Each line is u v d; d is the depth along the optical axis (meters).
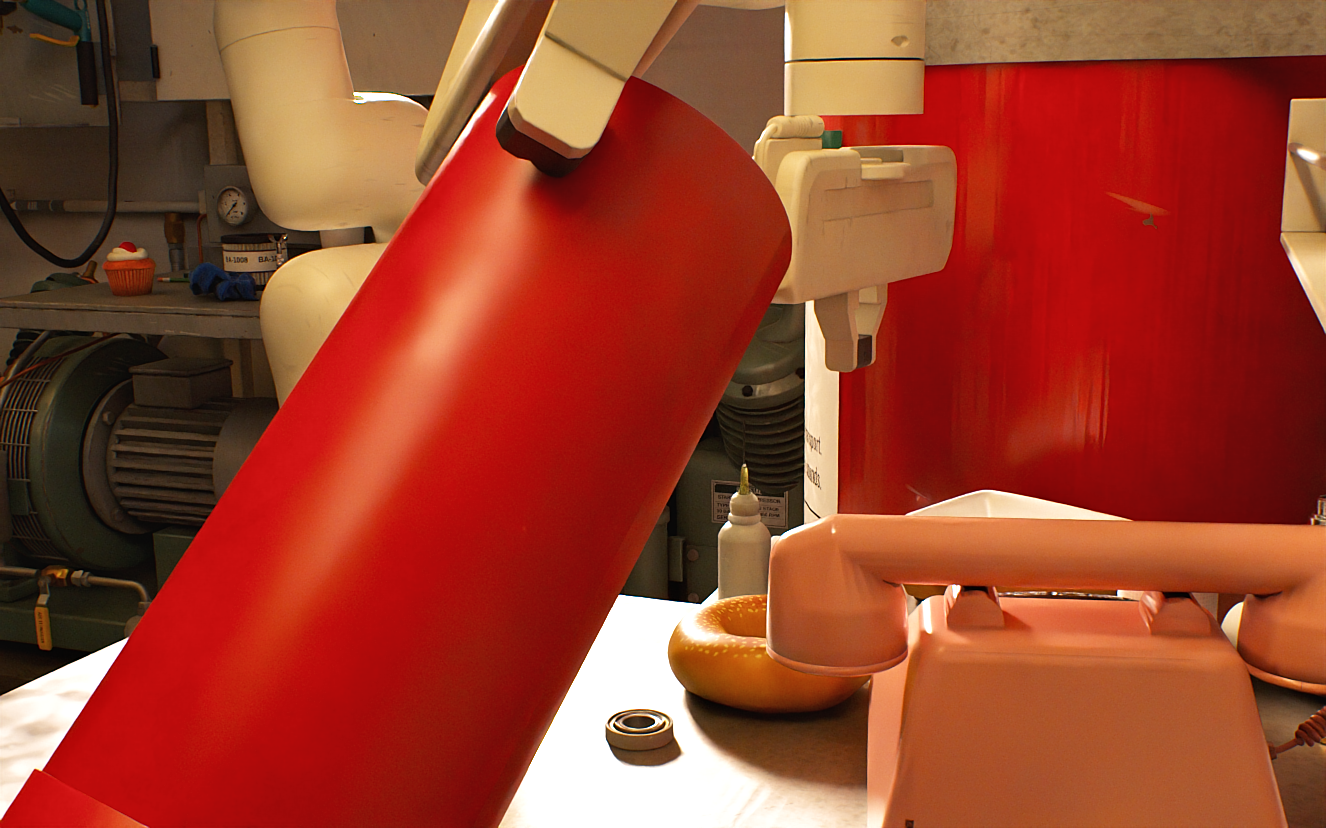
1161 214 0.893
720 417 1.950
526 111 0.271
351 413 0.267
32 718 1.024
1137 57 0.870
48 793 0.243
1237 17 0.860
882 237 0.804
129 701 0.249
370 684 0.247
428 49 2.189
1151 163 0.887
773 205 0.308
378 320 0.280
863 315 0.832
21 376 2.423
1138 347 0.910
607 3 0.275
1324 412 0.957
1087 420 0.924
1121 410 0.919
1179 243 0.896
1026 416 0.936
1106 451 0.926
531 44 0.345
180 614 0.256
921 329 0.966
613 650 1.140
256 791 0.237
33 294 2.228
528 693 0.267
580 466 0.272
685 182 0.292
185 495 2.388
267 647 0.246
